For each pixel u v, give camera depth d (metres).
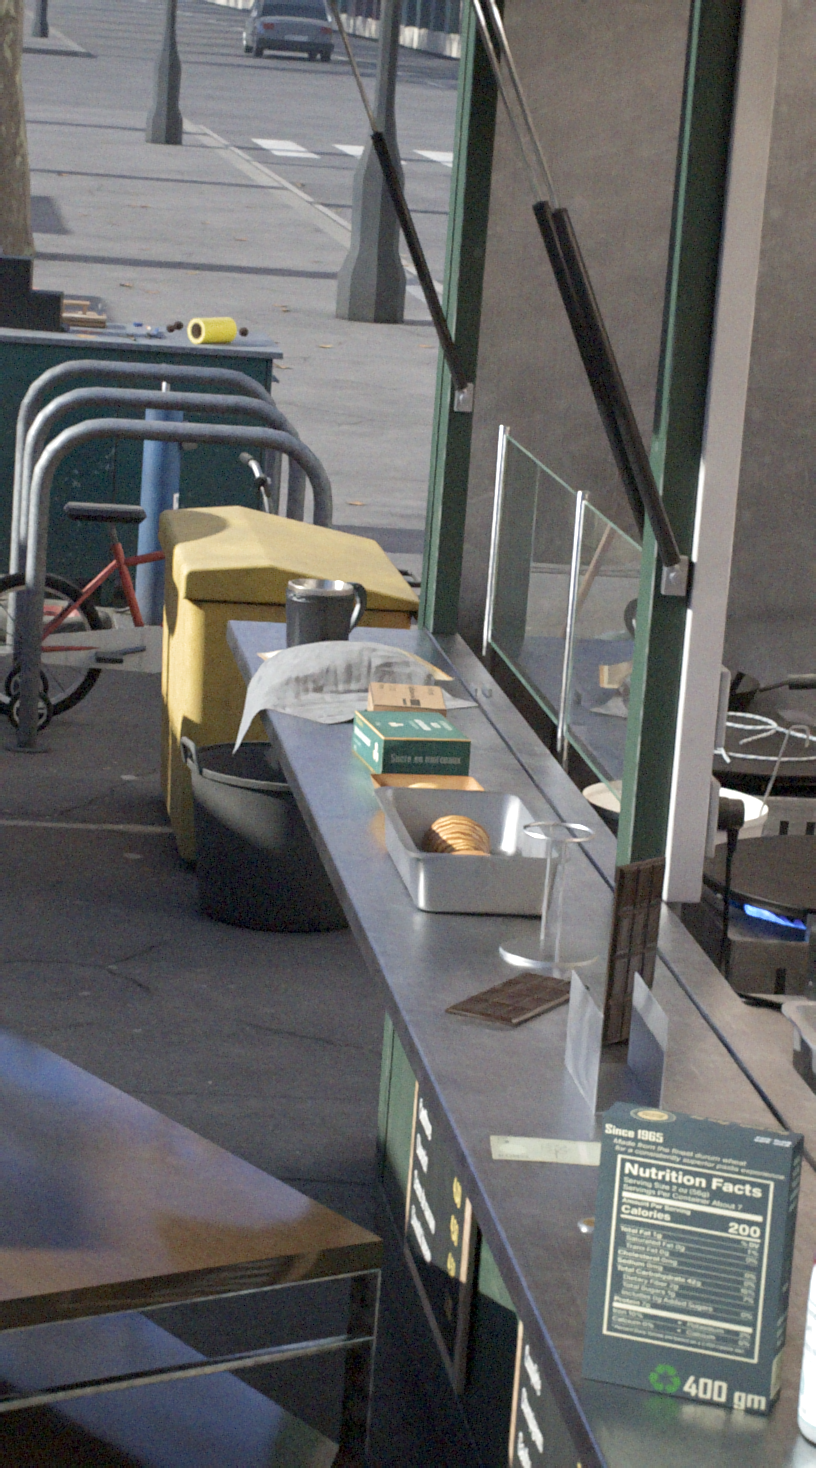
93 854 8.167
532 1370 4.274
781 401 5.572
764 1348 2.552
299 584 5.276
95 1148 4.731
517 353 5.505
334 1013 7.061
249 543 8.176
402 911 3.861
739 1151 2.535
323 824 4.229
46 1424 4.566
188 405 9.714
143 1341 4.862
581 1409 2.543
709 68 3.808
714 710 3.929
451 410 5.440
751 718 5.172
